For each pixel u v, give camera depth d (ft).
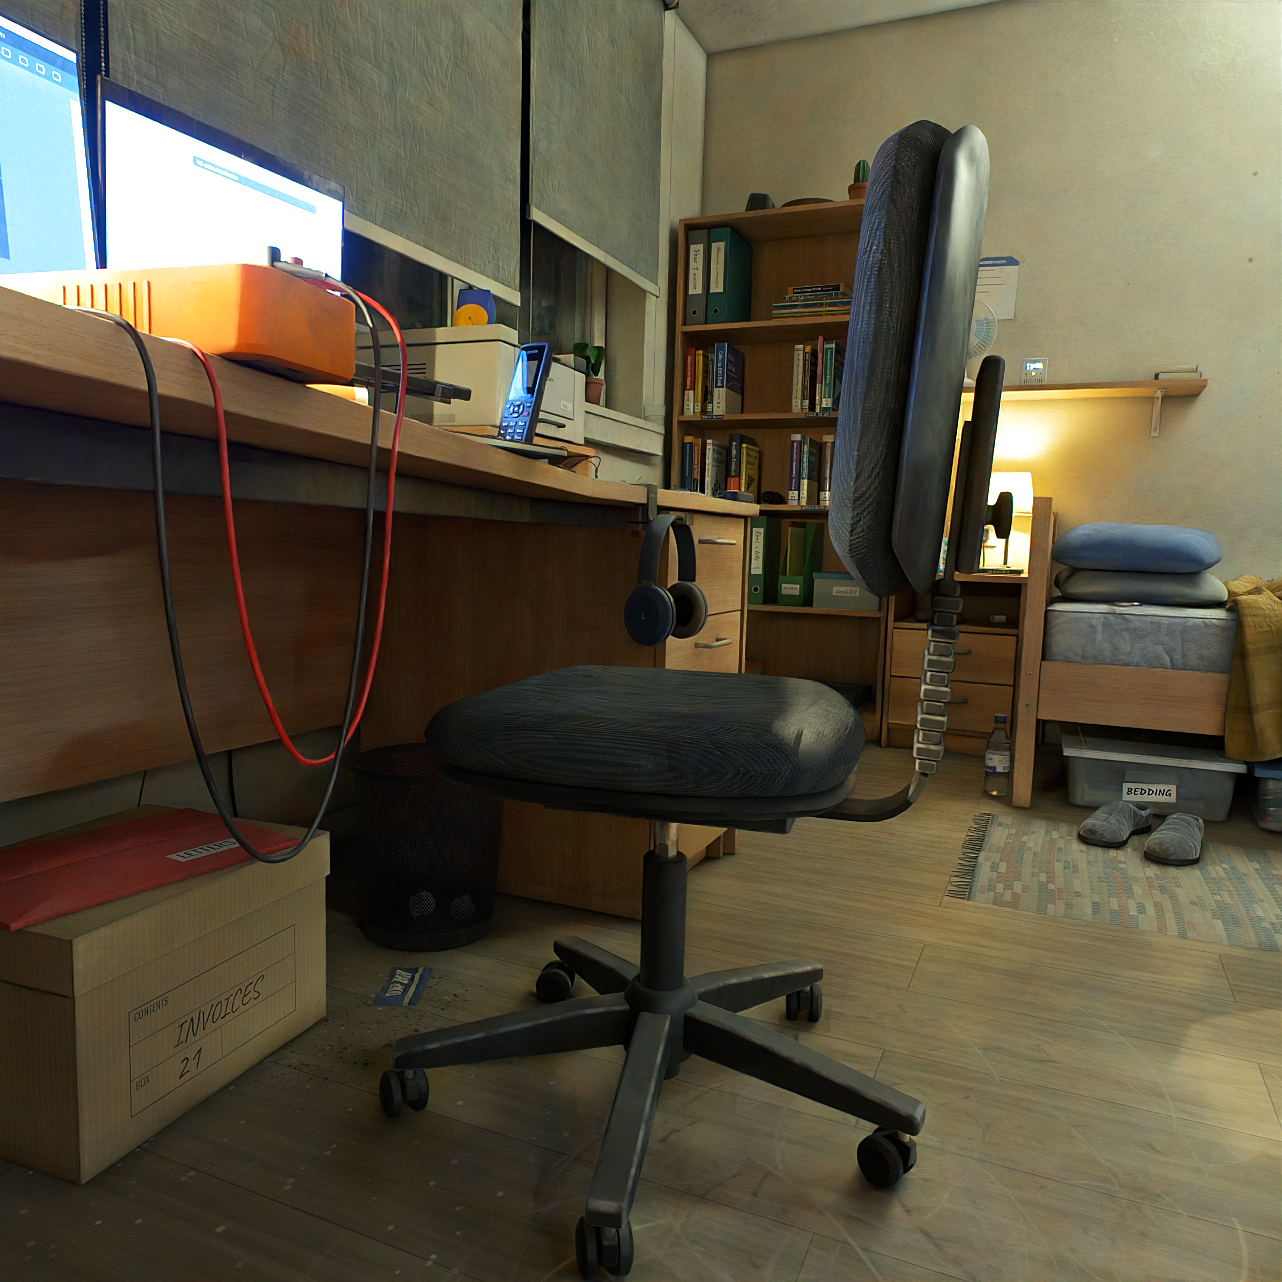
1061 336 10.723
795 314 10.980
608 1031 3.615
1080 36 10.407
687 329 11.382
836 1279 2.875
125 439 1.749
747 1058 3.476
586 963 4.194
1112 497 10.653
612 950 5.136
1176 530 8.217
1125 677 7.859
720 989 3.847
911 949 5.261
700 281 11.343
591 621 5.487
